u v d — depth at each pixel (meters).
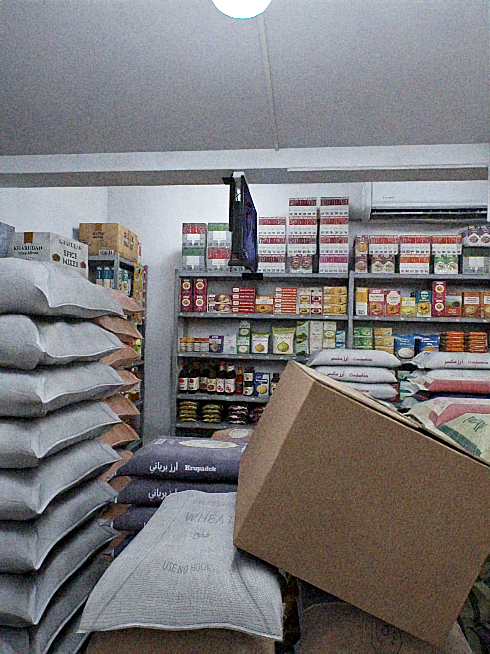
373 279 3.223
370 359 1.988
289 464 0.810
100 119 1.761
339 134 1.843
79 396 1.628
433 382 1.741
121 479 2.332
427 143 1.909
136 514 1.513
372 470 0.809
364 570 0.807
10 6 1.148
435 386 1.721
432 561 0.807
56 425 1.526
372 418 0.810
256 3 0.803
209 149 2.029
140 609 0.784
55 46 1.308
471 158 1.900
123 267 3.406
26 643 1.357
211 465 1.488
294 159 1.992
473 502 0.807
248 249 2.230
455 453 0.808
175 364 3.300
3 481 1.364
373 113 1.660
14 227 2.515
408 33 1.214
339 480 0.809
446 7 1.114
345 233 3.176
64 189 3.039
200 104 1.625
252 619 0.750
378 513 0.808
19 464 1.344
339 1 1.103
